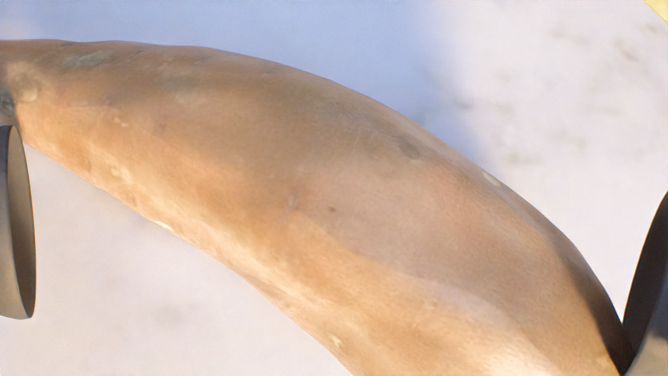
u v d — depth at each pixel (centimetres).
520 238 9.3
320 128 9.3
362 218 8.7
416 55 15.8
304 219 8.8
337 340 10.2
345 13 15.9
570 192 15.1
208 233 9.9
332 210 8.7
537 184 15.1
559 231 10.3
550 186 15.1
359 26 15.8
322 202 8.8
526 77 16.0
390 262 8.6
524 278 8.9
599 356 9.0
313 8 15.8
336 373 13.0
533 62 16.2
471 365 8.7
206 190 9.5
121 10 15.1
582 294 9.3
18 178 11.0
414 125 10.4
